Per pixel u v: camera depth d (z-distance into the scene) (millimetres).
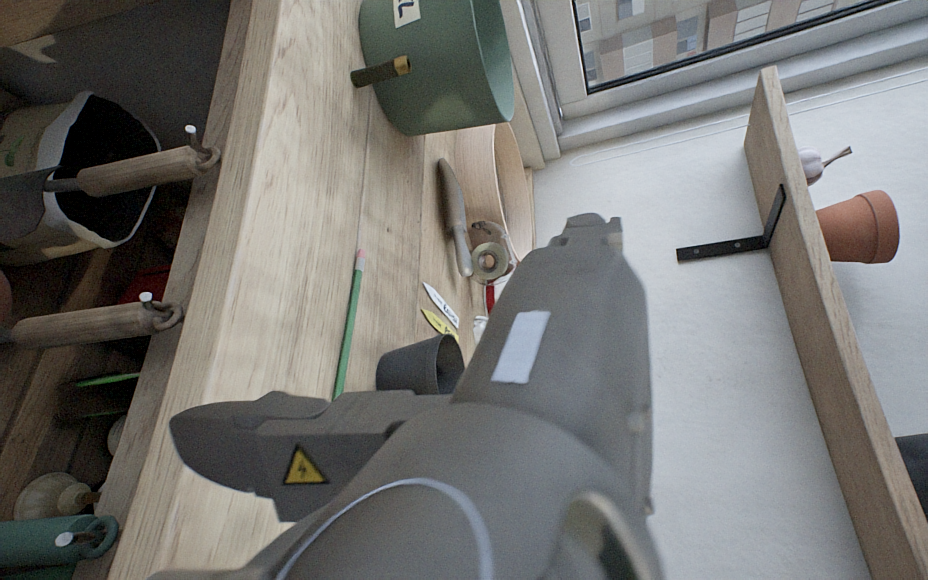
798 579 707
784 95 967
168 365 380
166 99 940
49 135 753
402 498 73
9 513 824
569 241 175
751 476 761
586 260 141
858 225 719
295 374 372
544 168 1088
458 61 516
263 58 407
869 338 780
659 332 877
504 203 1028
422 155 668
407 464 81
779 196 755
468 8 496
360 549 65
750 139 897
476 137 801
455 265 733
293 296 381
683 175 973
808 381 768
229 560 304
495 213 785
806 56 937
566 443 88
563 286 128
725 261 886
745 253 881
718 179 947
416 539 65
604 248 149
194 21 801
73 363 918
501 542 67
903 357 760
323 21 482
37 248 796
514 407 102
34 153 757
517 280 139
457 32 505
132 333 370
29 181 469
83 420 922
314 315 402
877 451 587
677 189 966
